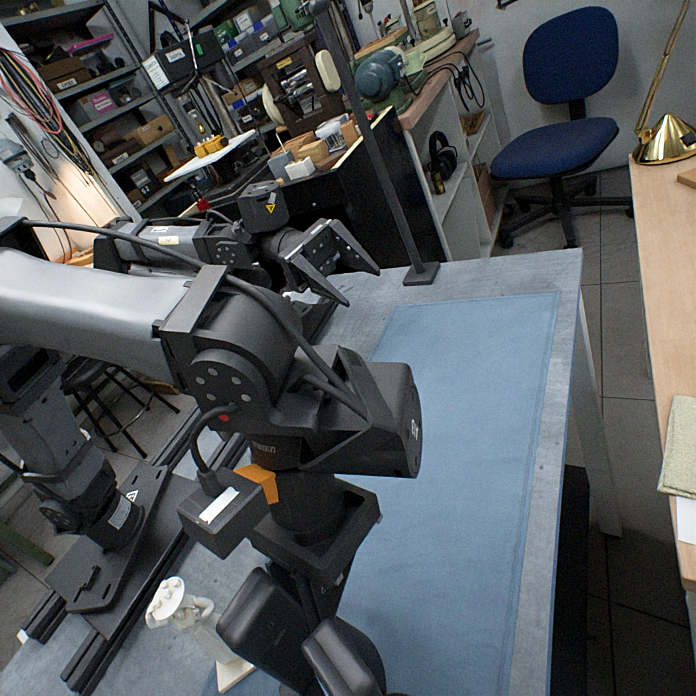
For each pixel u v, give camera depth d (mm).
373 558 452
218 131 2835
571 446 1304
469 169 1864
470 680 346
